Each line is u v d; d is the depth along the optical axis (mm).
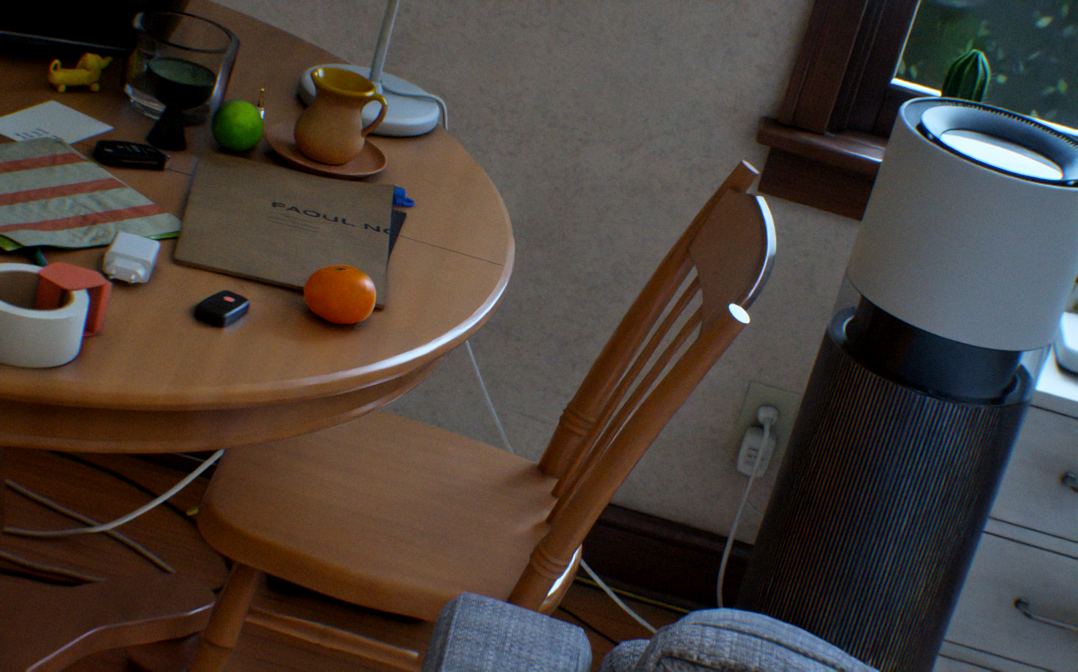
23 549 3600
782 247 3726
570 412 3156
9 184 2761
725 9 3611
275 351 2586
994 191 2907
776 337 3776
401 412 3869
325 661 3547
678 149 3688
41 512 3697
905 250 2970
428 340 2700
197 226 2782
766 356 3787
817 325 3764
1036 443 3412
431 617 2867
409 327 2716
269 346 2592
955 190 2922
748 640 2235
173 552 3693
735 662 2189
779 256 3732
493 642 2403
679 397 2722
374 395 2715
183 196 2860
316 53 3370
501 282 2883
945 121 3055
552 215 3739
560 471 3174
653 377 2983
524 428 3861
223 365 2530
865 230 3034
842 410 3056
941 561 3097
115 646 3304
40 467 3805
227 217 2822
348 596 2856
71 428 2482
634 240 3742
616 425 3012
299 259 2775
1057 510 3442
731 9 3611
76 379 2429
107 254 2633
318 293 2656
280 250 2783
